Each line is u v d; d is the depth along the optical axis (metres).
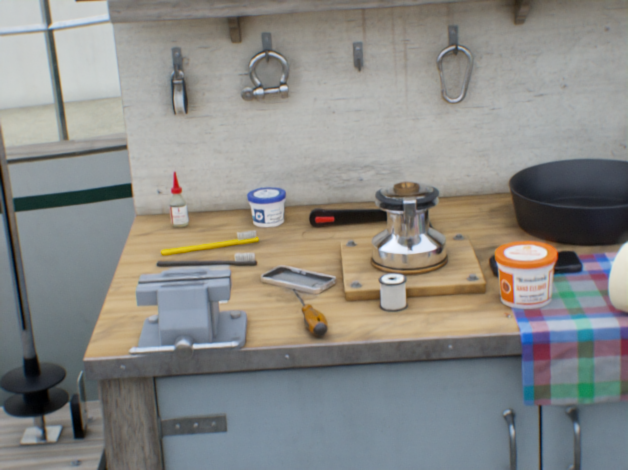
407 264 2.200
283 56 2.505
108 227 3.731
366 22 2.520
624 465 2.148
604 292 2.135
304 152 2.610
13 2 4.008
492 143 2.610
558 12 2.520
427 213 2.223
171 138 2.596
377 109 2.581
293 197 2.643
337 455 2.135
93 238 3.751
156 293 1.939
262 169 2.621
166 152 2.606
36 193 3.616
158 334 2.048
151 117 2.580
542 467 2.149
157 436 2.101
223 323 2.073
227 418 2.108
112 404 2.078
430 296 2.163
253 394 2.093
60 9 4.021
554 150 2.617
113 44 4.061
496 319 2.060
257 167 2.620
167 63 2.542
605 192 2.568
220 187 2.633
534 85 2.569
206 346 1.912
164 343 1.935
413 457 2.138
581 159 2.570
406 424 2.117
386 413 2.109
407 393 2.097
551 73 2.561
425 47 2.539
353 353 2.017
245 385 2.087
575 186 2.579
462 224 2.488
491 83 2.566
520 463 2.144
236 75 2.553
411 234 2.212
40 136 3.769
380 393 2.096
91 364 2.017
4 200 2.330
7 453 2.462
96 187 3.622
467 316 2.077
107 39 4.056
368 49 2.538
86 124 3.840
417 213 2.199
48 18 3.470
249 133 2.594
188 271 1.996
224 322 2.077
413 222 2.205
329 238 2.458
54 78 3.521
